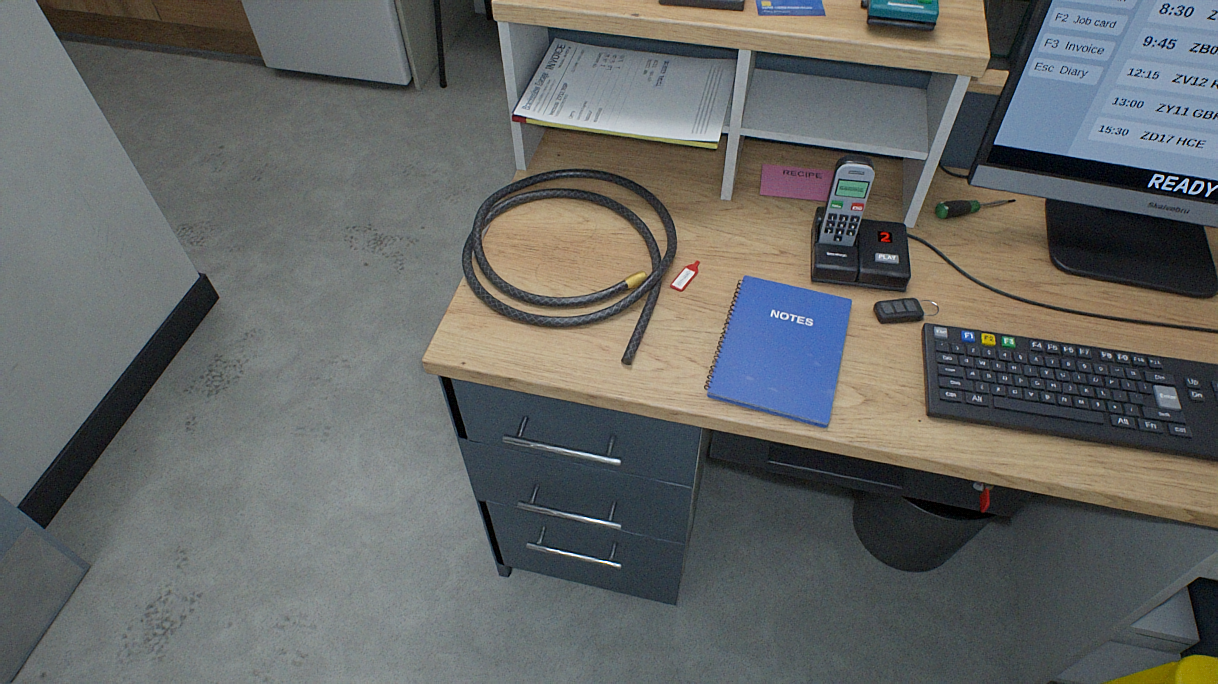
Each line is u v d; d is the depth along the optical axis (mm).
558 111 1119
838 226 1061
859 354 1006
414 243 2249
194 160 2512
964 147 1217
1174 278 1069
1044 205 1185
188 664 1504
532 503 1231
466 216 2320
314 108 2687
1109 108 959
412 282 2150
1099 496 884
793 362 985
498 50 2909
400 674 1488
